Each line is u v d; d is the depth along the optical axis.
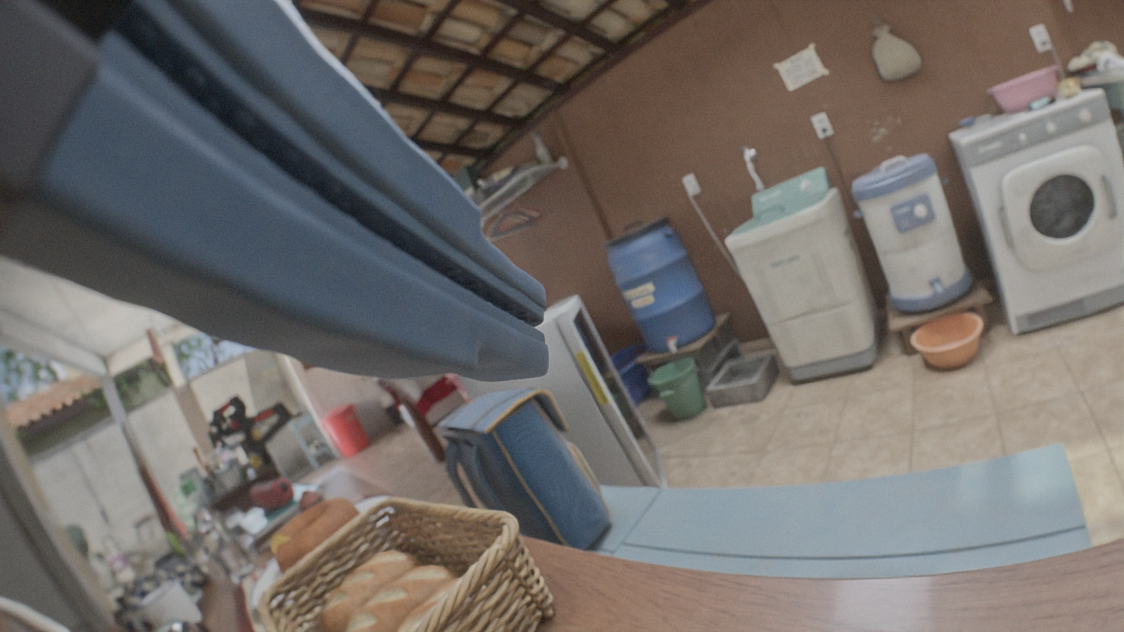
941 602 0.161
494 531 0.277
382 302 0.053
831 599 0.196
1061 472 0.450
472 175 3.285
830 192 2.010
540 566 0.318
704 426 2.071
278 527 0.543
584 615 0.247
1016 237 1.361
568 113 2.812
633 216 2.842
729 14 2.150
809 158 2.233
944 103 1.841
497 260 0.092
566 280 3.308
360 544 0.328
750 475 1.534
